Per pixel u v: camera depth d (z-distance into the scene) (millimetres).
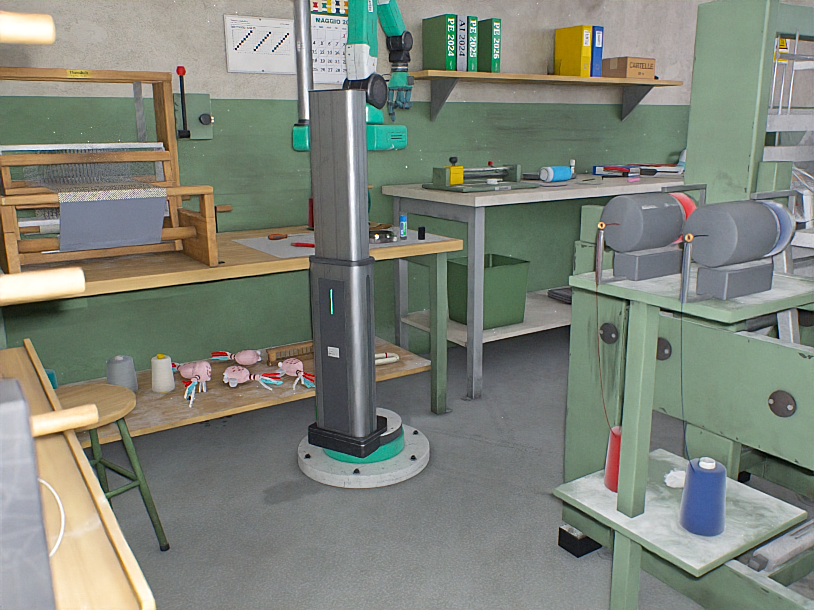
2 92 2578
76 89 2705
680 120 4623
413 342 3800
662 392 1714
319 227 2342
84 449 2720
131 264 2389
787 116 1542
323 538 2114
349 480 2398
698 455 1652
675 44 4458
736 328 1531
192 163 2992
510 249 4045
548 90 3970
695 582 1709
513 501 2312
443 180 3173
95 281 2126
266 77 3093
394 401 3168
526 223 4072
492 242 3963
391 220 3578
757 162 1456
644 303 1323
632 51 4266
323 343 2414
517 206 4011
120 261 2446
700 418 1634
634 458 1395
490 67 3450
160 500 2340
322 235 2342
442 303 2913
